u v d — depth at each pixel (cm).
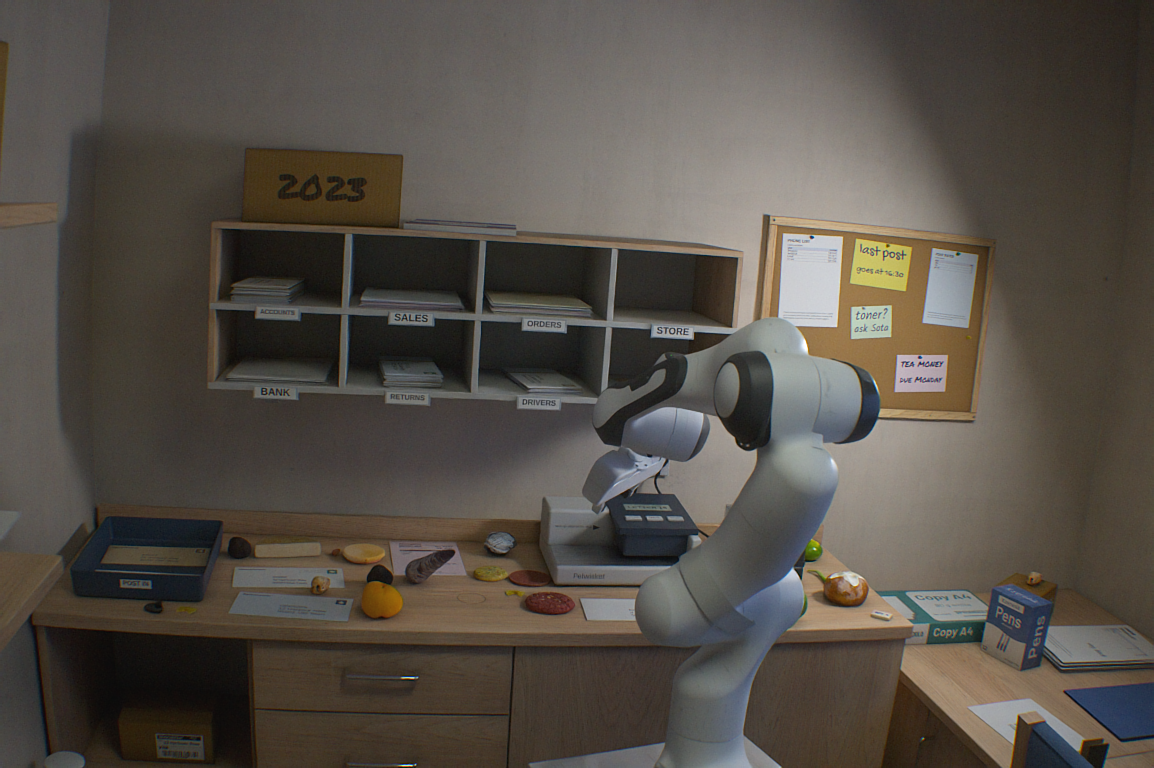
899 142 239.3
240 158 217.2
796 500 127.0
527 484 240.8
